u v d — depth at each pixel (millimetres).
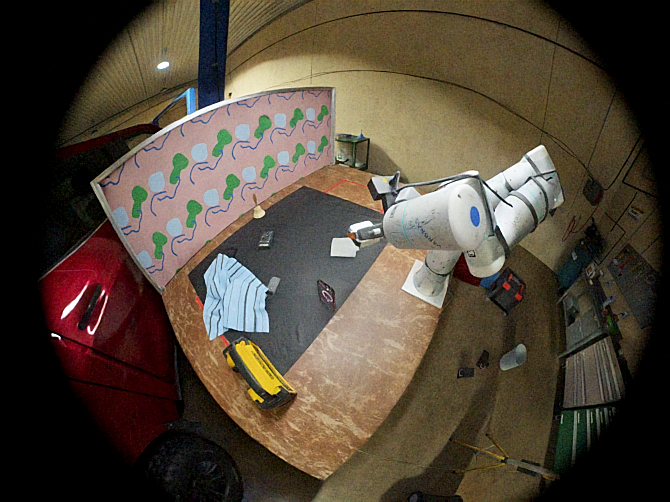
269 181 1234
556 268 1814
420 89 1973
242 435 599
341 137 3022
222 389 399
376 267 885
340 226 1081
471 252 316
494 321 1473
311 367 551
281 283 797
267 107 864
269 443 272
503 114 1377
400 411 962
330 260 903
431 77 1694
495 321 1470
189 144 548
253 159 1018
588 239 802
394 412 961
